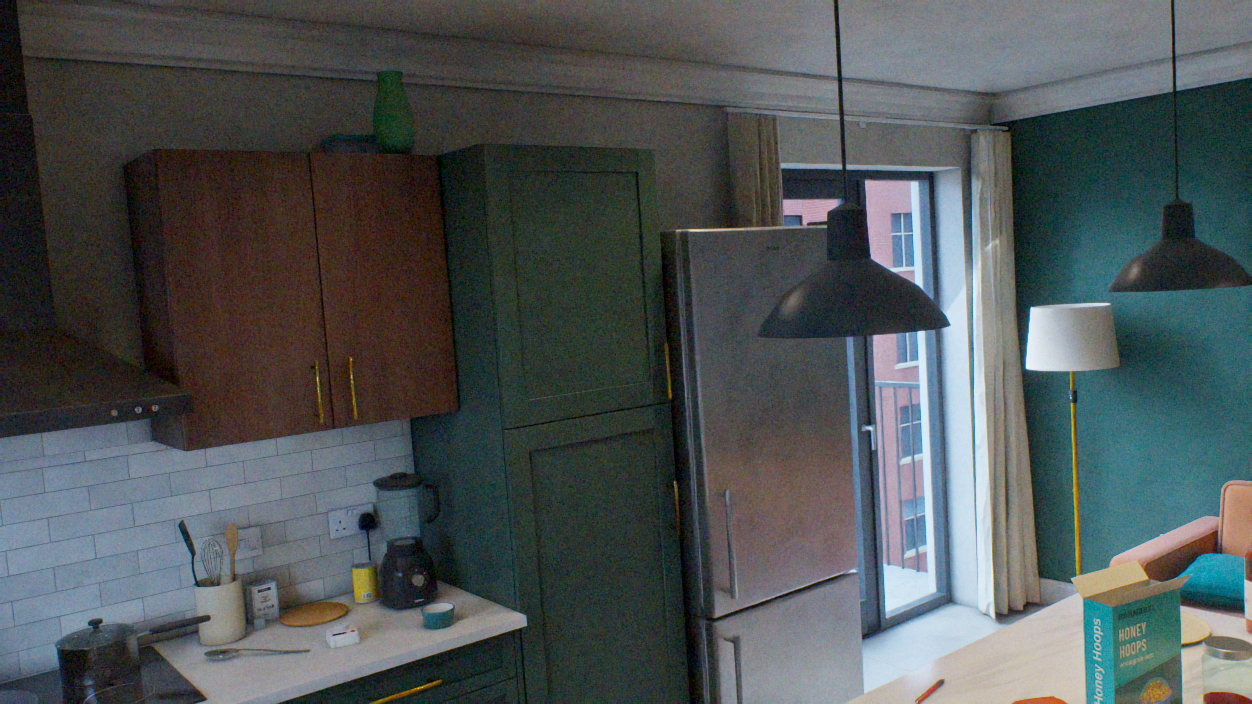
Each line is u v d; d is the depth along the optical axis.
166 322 2.531
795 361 3.356
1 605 2.564
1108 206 4.785
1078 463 5.033
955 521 5.320
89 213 2.673
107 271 2.703
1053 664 2.233
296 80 3.004
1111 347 4.564
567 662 2.956
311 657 2.589
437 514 3.035
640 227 3.084
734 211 4.006
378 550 3.190
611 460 3.038
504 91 3.443
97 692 2.431
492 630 2.741
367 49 3.087
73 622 2.665
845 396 3.517
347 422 2.768
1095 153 4.807
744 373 3.212
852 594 3.564
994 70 4.417
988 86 4.827
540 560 2.889
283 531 3.003
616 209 3.028
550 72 3.516
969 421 5.192
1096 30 3.741
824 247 3.432
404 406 2.871
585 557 2.987
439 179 2.922
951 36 3.677
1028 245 5.120
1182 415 4.621
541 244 2.867
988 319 4.993
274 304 2.638
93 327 2.685
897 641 4.882
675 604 3.198
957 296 5.171
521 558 2.840
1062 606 2.591
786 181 4.553
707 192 4.028
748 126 3.912
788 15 3.211
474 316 2.866
